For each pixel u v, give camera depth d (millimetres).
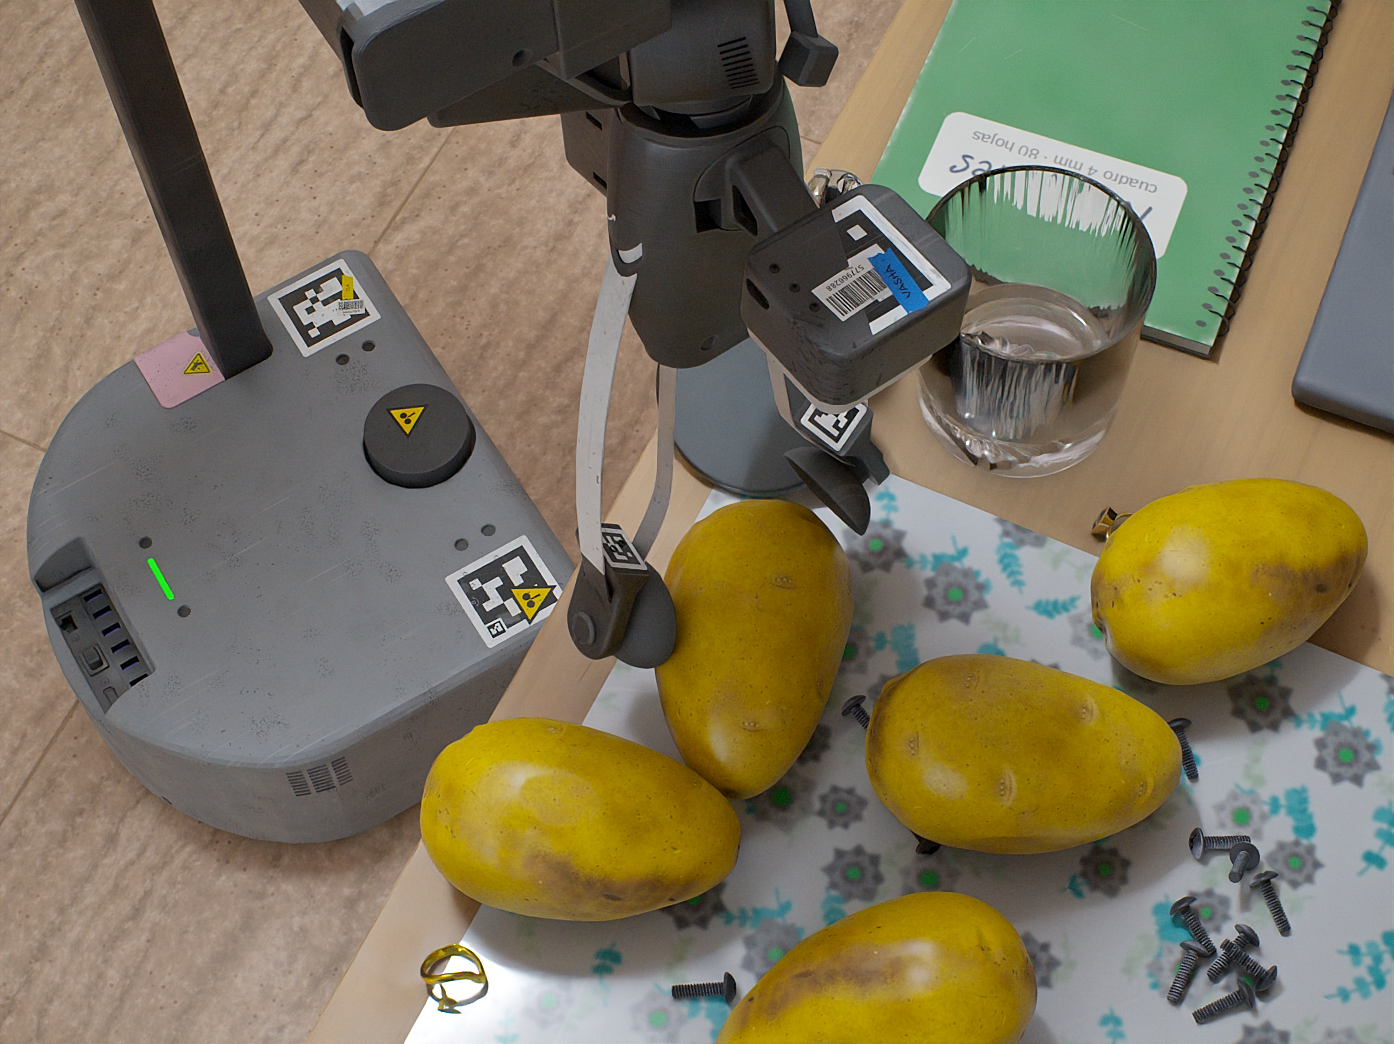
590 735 820
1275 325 956
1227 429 934
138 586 1591
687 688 833
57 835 1682
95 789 1698
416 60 556
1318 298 961
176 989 1626
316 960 1632
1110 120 995
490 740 816
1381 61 1017
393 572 1589
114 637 1633
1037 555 910
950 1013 764
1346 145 997
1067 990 830
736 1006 800
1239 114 994
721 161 684
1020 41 1016
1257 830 855
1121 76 1006
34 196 1947
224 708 1547
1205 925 839
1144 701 881
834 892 851
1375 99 1008
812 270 676
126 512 1618
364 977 844
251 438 1641
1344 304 939
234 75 1997
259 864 1667
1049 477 927
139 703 1553
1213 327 945
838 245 681
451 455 1611
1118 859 852
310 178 1943
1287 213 981
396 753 1580
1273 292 963
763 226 687
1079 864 852
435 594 1580
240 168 1951
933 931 773
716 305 733
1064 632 895
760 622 829
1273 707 877
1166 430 935
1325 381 923
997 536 915
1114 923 841
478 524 1603
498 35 565
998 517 919
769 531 844
